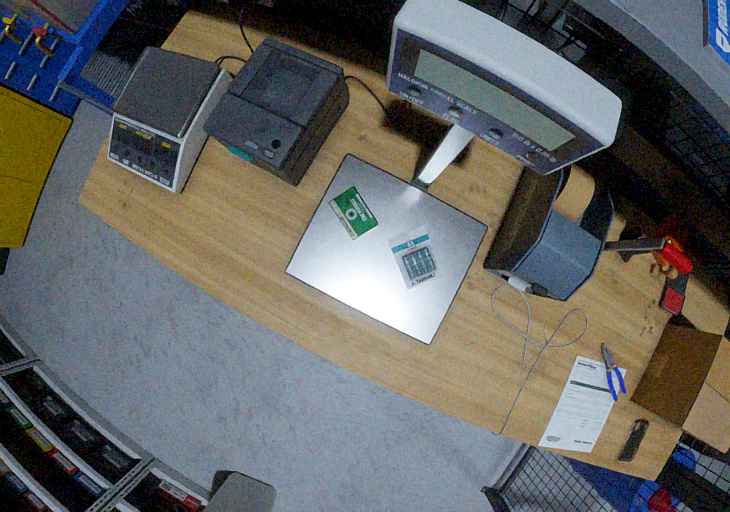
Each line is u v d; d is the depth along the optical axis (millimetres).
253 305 686
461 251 635
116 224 693
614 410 674
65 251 1590
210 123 534
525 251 516
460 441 1551
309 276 633
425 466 1545
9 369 1290
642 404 625
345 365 681
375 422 1556
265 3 550
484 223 693
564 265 501
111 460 1356
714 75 136
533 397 677
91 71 932
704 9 137
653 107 904
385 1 481
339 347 683
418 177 607
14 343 1490
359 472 1544
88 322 1573
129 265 1587
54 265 1586
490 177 697
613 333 683
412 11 197
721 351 483
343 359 682
